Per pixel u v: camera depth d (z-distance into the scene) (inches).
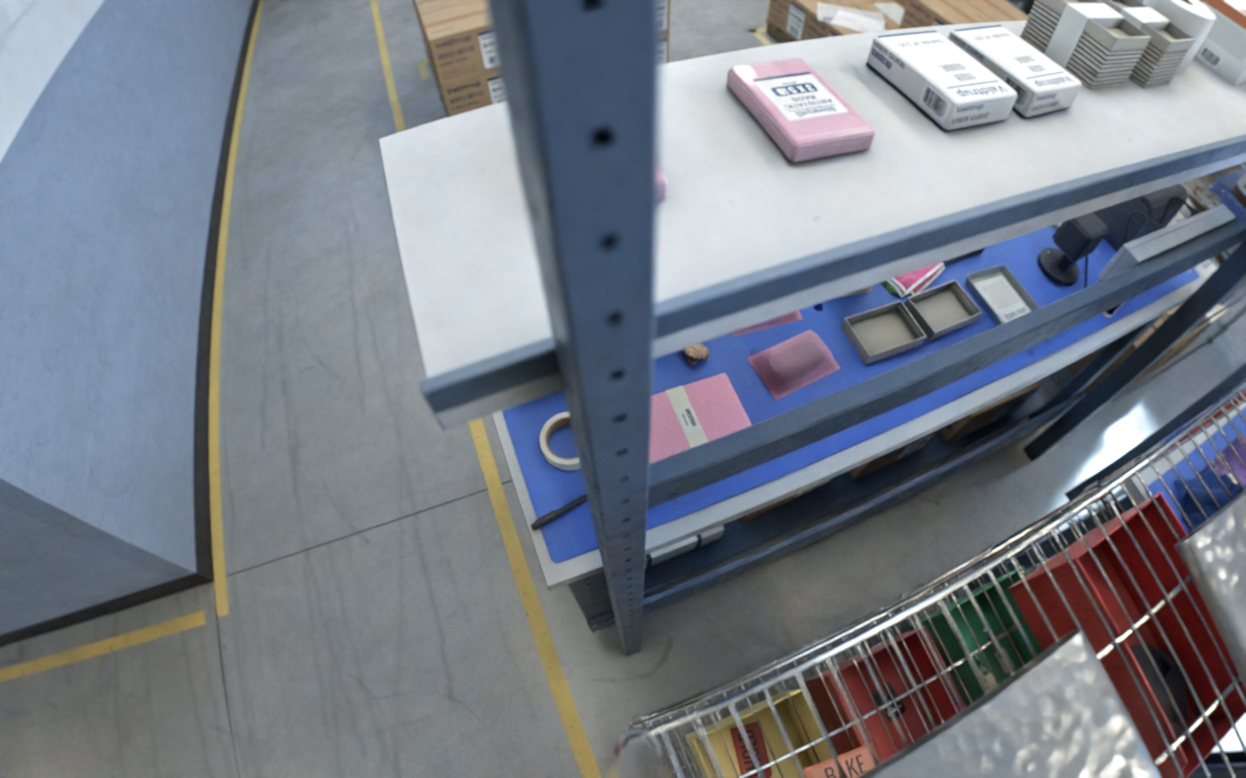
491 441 79.88
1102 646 23.98
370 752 59.54
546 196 8.13
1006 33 23.87
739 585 68.42
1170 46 22.15
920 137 21.49
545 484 38.51
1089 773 12.41
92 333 59.44
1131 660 22.09
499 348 16.88
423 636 66.67
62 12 59.83
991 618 43.92
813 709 15.28
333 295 95.25
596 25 6.15
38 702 60.16
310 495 76.63
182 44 103.48
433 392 14.96
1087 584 24.40
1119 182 19.23
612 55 6.55
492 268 18.50
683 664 64.04
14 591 54.26
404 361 87.40
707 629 65.96
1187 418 33.92
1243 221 35.16
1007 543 32.29
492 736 60.57
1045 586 27.57
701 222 19.14
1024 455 74.45
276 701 62.38
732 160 20.79
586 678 63.72
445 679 64.00
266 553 72.38
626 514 20.77
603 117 7.27
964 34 23.53
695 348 41.79
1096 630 24.27
